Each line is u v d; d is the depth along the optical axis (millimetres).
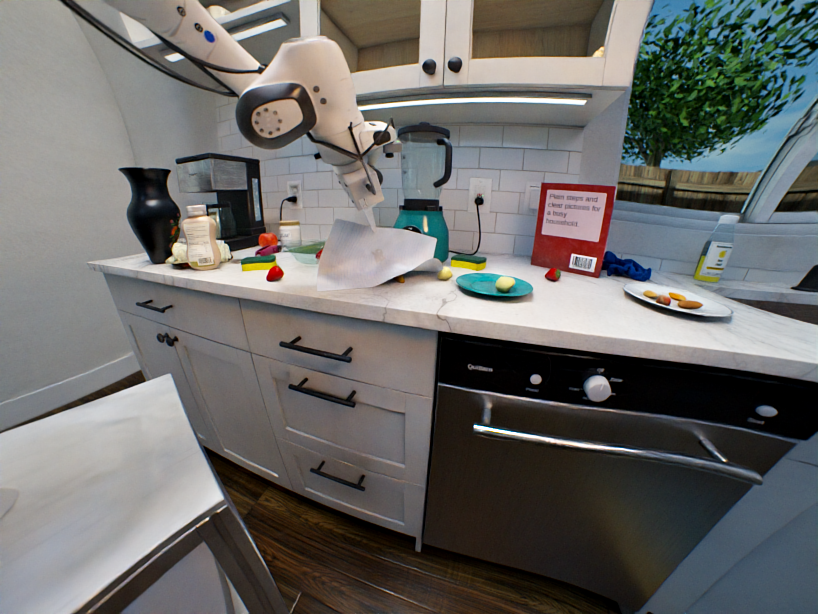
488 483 544
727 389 341
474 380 464
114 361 1405
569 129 773
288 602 617
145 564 228
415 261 693
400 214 739
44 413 1178
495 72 529
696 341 342
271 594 376
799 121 709
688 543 453
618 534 497
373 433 614
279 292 511
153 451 327
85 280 1255
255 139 332
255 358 641
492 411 477
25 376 1128
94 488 278
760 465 365
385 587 663
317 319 536
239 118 309
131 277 691
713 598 502
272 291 516
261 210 1032
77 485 282
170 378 488
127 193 1385
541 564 604
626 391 391
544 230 756
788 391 320
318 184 1082
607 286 613
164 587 491
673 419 383
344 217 1098
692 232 758
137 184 636
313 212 1131
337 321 523
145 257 844
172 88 1142
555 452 469
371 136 401
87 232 1241
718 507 409
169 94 1159
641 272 693
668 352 342
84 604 206
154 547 230
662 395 374
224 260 743
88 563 223
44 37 1112
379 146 420
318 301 489
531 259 804
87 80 1195
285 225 970
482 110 721
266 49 809
